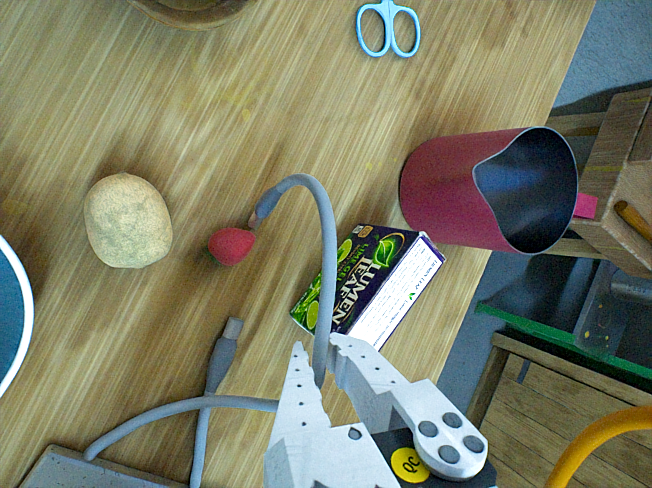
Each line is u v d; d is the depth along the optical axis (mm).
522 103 360
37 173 206
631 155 845
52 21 201
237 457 275
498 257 1604
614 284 1261
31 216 207
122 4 214
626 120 887
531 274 1709
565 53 378
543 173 285
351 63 279
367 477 113
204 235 247
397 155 305
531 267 1704
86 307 223
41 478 213
